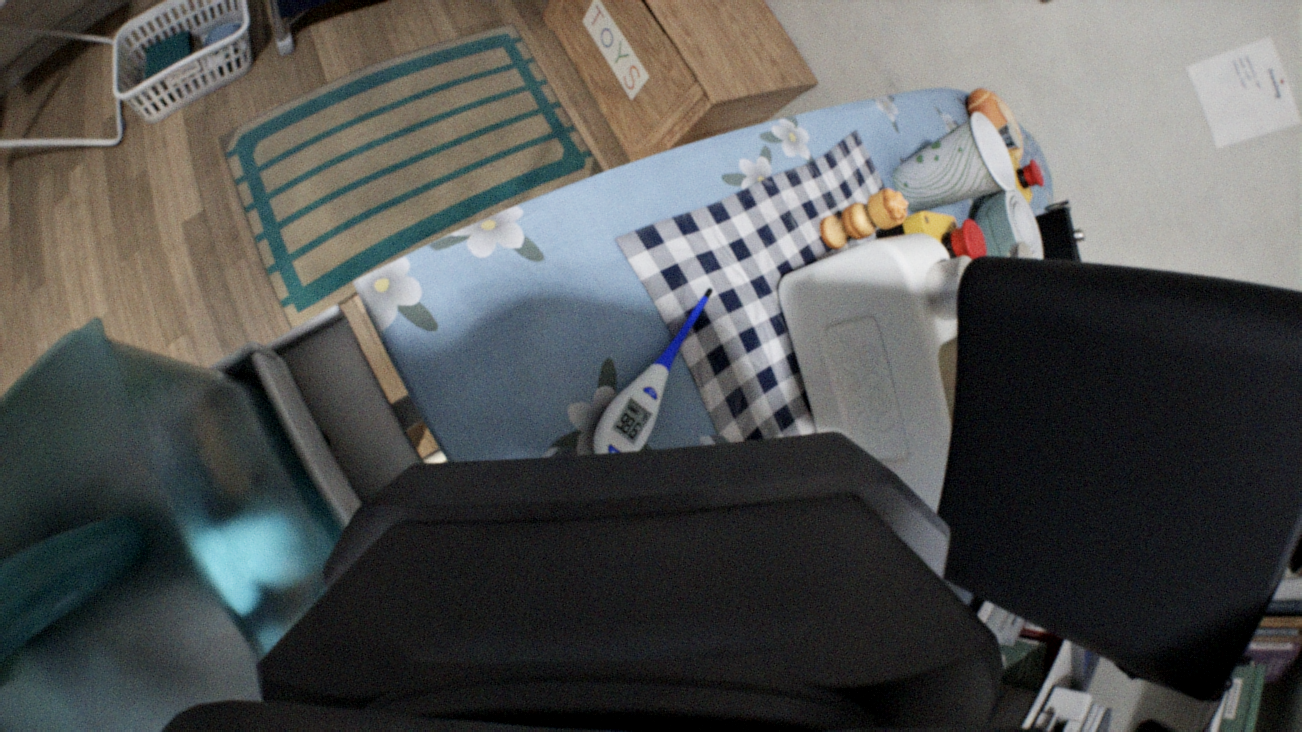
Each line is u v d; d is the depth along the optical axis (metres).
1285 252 0.385
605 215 0.286
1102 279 0.072
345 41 0.973
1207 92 0.416
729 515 0.069
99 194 0.614
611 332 0.279
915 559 0.051
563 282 0.269
